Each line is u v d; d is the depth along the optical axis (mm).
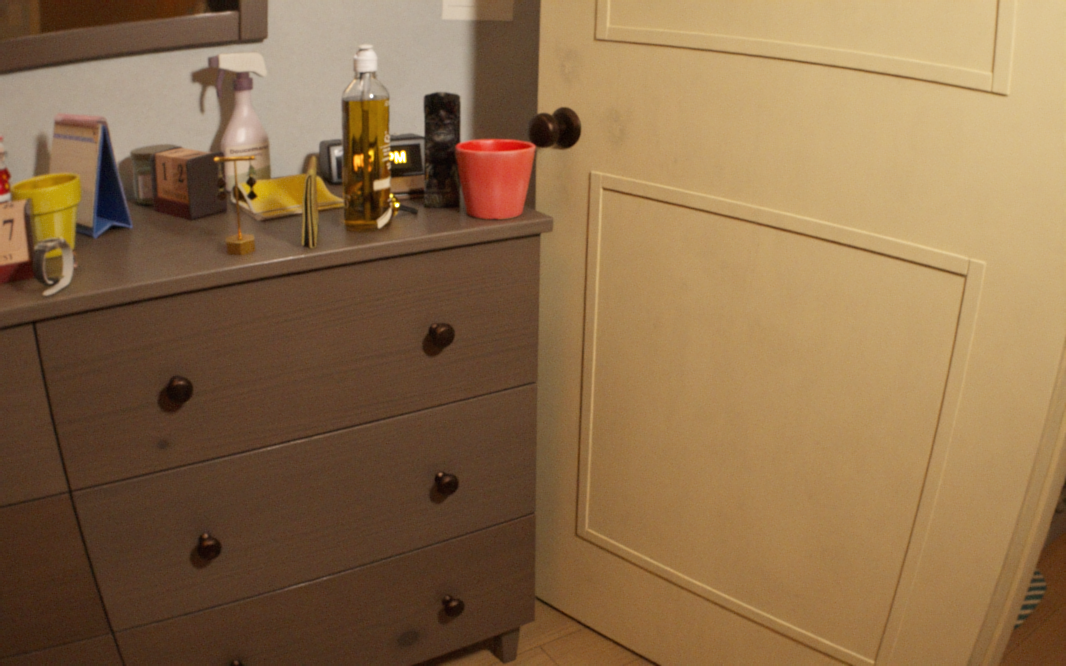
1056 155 883
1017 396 987
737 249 1205
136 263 990
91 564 1012
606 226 1346
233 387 1046
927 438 1084
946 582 1109
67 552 968
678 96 1200
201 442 1041
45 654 980
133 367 960
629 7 1211
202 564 1090
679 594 1447
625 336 1379
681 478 1378
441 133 1210
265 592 1161
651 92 1228
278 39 1381
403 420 1207
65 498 950
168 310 967
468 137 1654
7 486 898
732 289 1228
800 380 1192
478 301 1216
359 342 1130
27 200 930
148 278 938
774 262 1172
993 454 1025
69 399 922
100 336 925
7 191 1121
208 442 1047
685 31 1163
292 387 1094
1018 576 1115
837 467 1186
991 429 1020
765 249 1176
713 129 1179
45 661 982
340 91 1478
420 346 1185
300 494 1148
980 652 1159
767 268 1182
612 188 1315
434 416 1234
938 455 1075
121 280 930
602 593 1573
